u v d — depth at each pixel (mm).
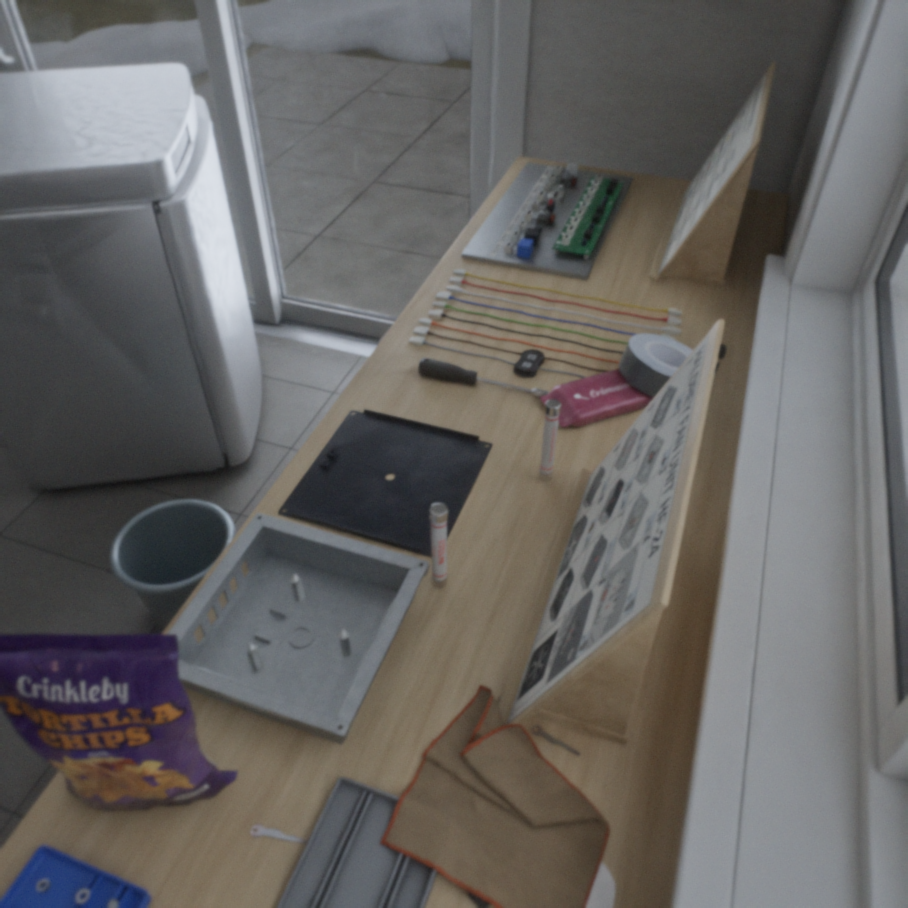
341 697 911
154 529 1968
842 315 1301
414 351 1417
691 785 730
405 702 909
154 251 1885
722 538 1090
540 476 1170
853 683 803
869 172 1216
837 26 1702
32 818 815
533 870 771
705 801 716
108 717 686
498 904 746
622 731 861
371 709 903
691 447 773
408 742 874
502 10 1916
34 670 664
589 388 1286
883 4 1086
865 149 1198
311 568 1050
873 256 1270
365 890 759
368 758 860
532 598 1016
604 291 1564
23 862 783
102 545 2209
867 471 997
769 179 1954
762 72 1808
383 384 1347
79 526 2262
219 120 2486
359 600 1012
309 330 2968
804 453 1056
